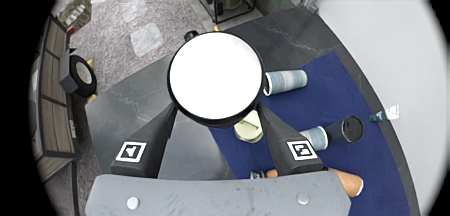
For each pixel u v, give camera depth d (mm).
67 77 926
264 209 59
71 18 1632
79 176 1123
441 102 359
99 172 1172
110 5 1712
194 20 1678
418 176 539
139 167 72
